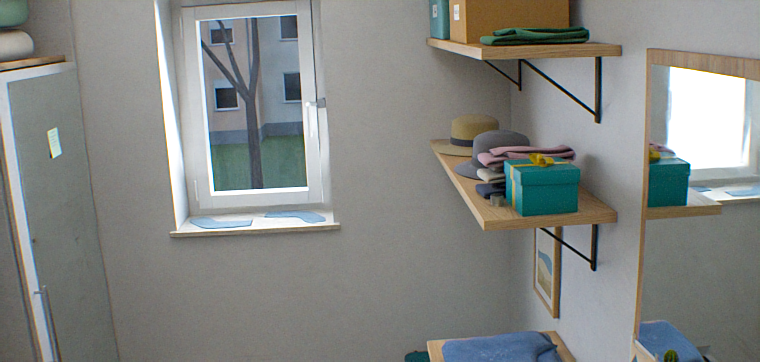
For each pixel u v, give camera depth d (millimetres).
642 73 1311
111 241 2523
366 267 2598
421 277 2619
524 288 2418
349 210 2546
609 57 1483
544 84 2027
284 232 2551
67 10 2288
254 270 2577
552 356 1815
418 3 2397
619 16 1406
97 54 2371
